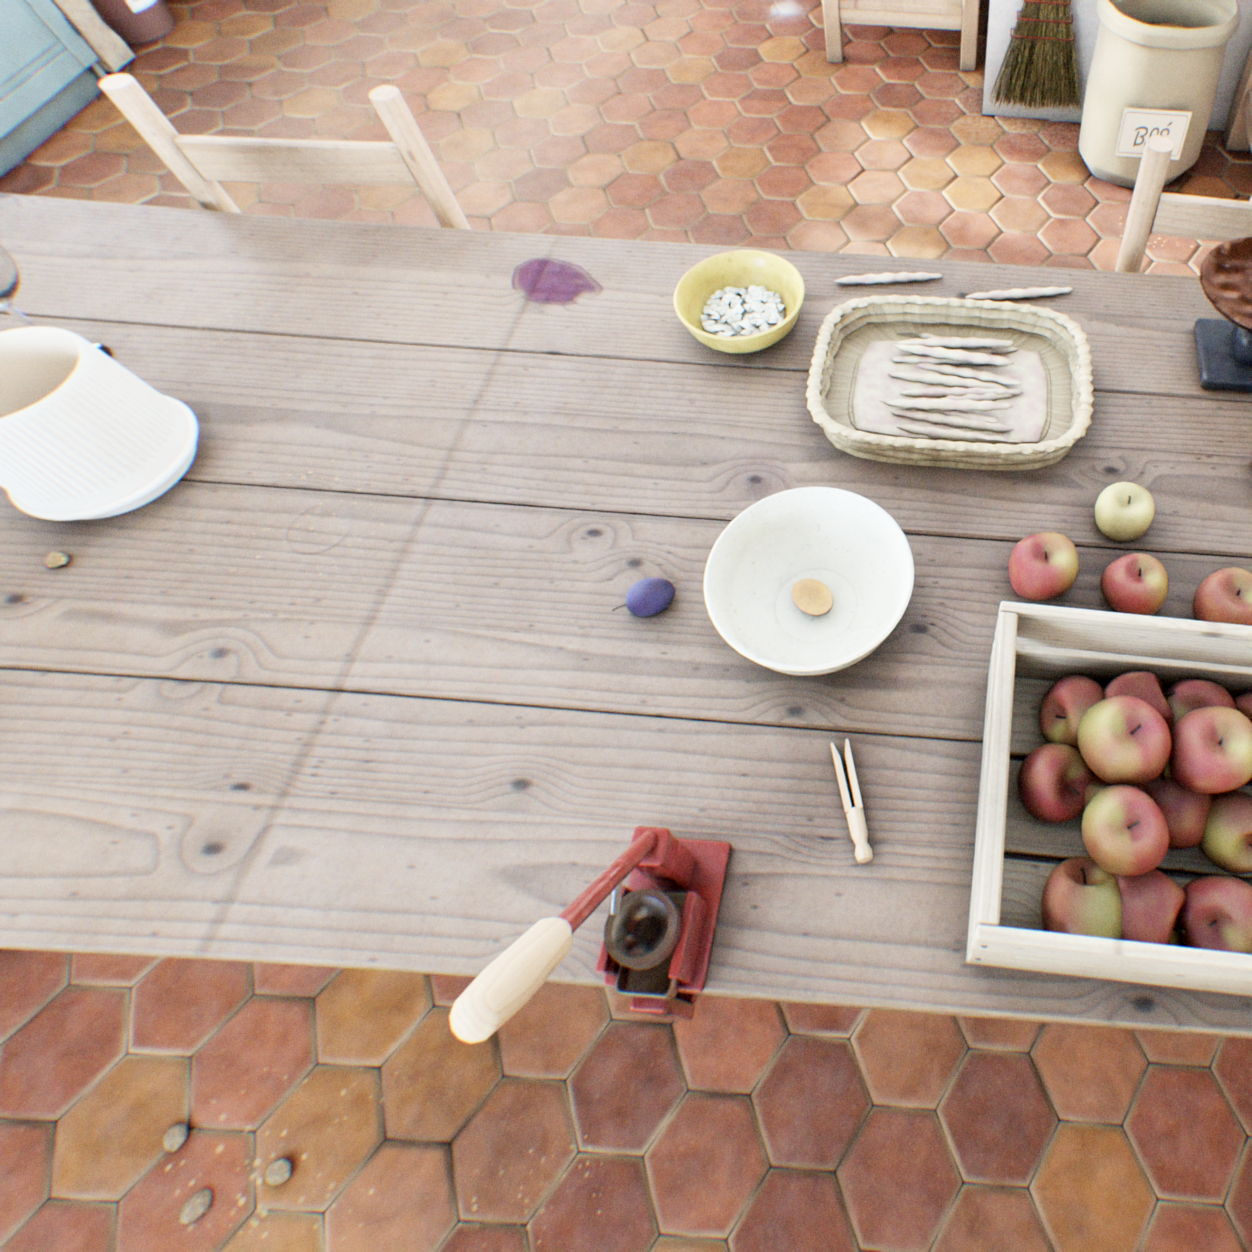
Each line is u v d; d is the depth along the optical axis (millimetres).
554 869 741
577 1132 1242
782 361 1087
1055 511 968
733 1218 1190
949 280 1180
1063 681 789
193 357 1061
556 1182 1211
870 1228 1187
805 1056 1297
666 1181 1210
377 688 828
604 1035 1307
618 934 646
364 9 2993
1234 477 1002
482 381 1053
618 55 2875
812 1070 1288
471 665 845
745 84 2797
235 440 991
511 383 1053
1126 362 1102
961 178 2543
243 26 2901
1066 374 1077
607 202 2438
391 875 734
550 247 1197
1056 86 2585
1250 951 658
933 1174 1222
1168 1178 1228
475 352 1080
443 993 1332
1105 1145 1246
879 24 2778
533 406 1033
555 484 970
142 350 1065
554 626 871
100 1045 1288
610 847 752
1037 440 1010
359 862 739
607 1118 1249
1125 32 2172
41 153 2478
